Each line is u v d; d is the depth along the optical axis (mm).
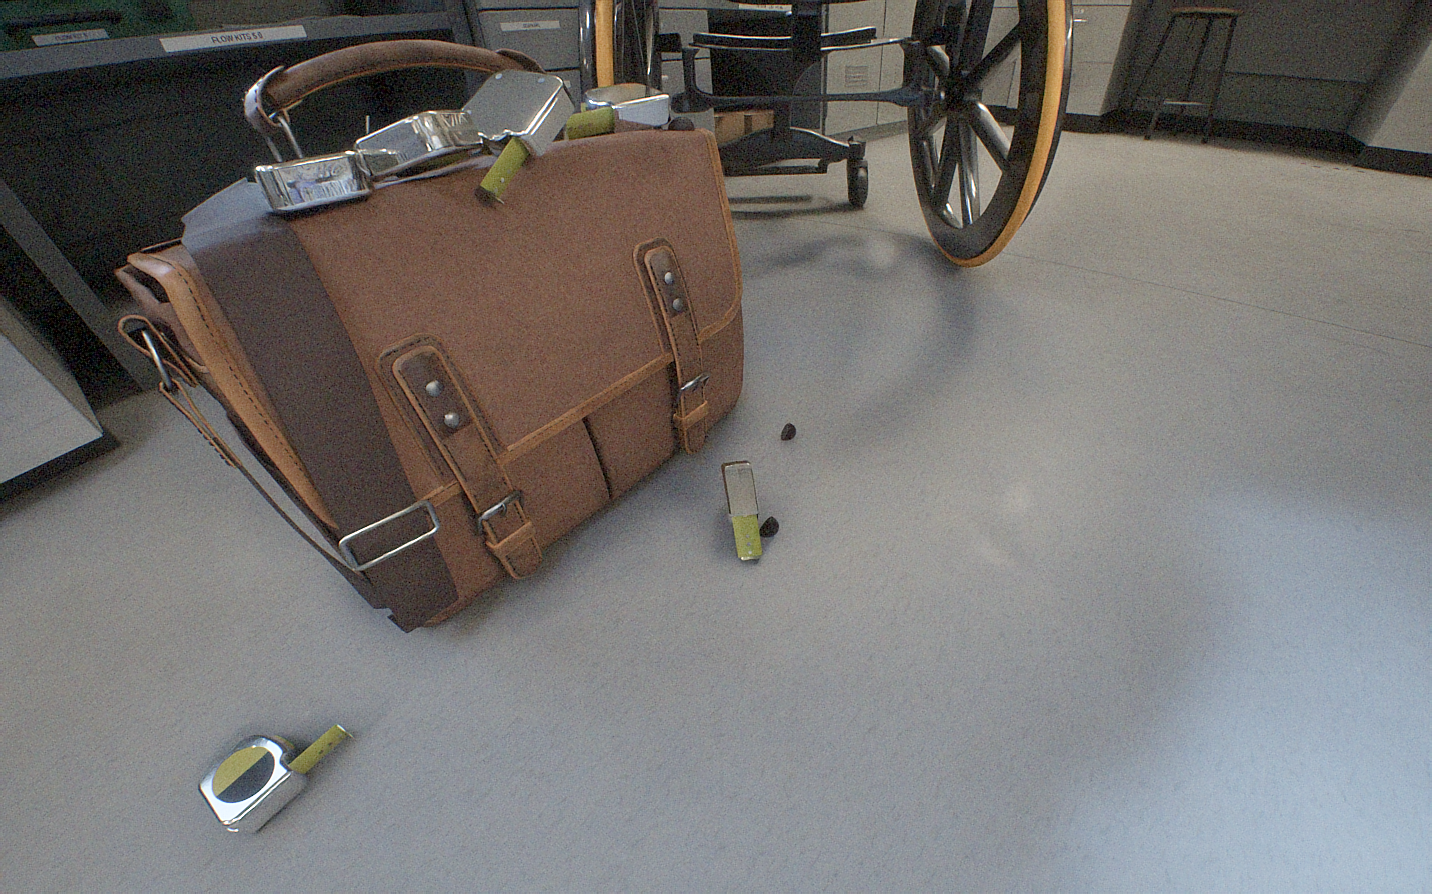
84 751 329
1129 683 347
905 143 2143
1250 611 381
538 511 415
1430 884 235
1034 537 456
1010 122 2711
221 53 693
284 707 359
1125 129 2725
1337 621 366
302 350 242
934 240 1029
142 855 279
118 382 812
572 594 436
